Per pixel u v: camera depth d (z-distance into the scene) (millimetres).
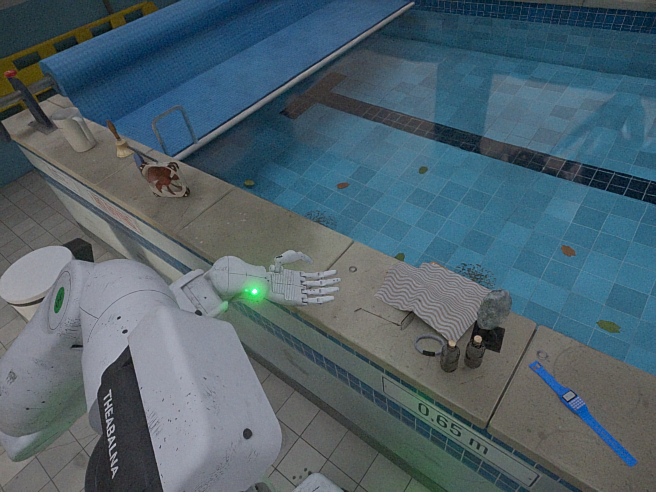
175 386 254
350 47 2624
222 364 288
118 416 279
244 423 256
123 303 394
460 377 935
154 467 253
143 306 395
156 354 277
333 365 1317
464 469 1185
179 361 263
